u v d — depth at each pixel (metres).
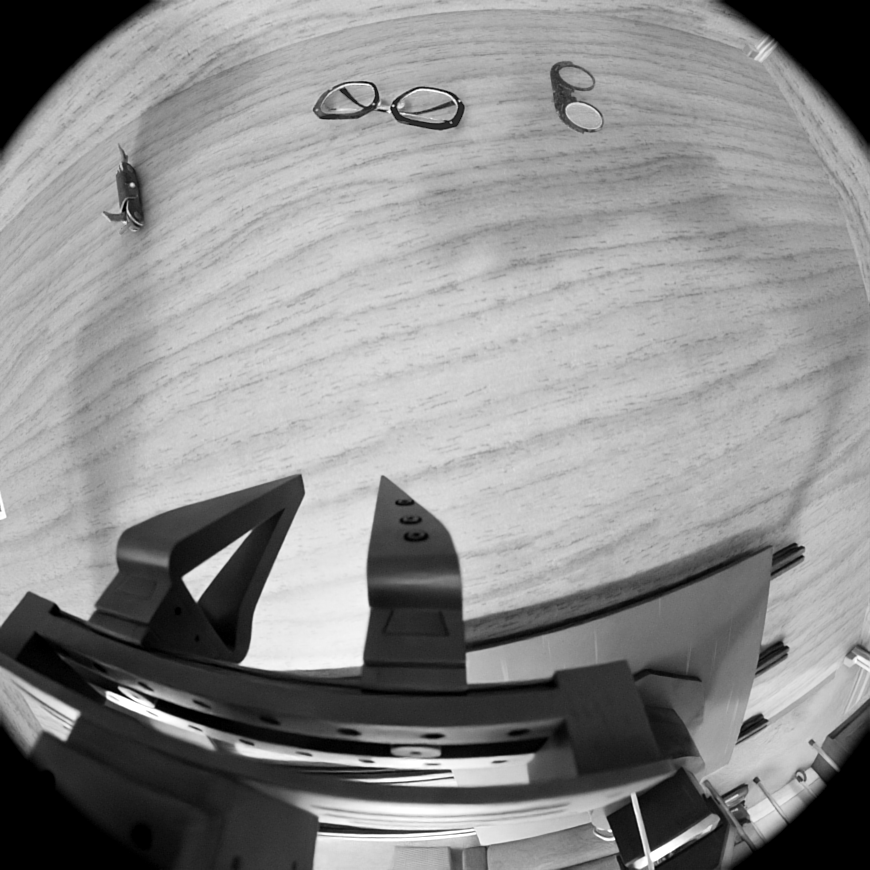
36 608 0.052
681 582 0.299
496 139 0.271
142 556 0.067
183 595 0.071
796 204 0.265
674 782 0.193
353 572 0.301
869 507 0.292
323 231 0.279
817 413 0.285
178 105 0.265
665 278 0.278
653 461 0.291
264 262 0.282
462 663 0.058
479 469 0.293
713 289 0.278
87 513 0.302
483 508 0.295
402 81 0.265
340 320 0.285
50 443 0.297
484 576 0.300
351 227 0.279
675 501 0.293
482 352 0.286
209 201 0.277
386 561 0.071
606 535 0.296
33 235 0.276
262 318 0.285
